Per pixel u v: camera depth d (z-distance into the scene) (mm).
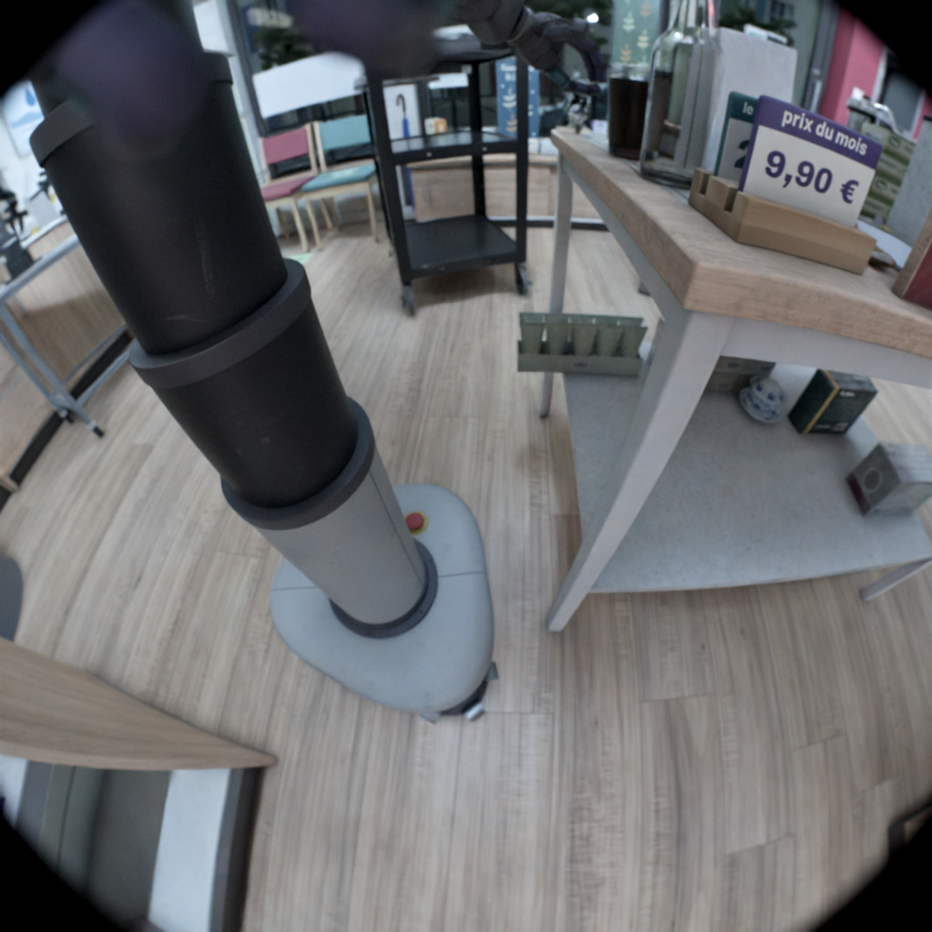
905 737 427
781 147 131
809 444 686
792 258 163
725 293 160
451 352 1395
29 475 1178
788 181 144
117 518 1004
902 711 469
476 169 1720
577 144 418
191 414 199
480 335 1455
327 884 441
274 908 391
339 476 301
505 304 1601
